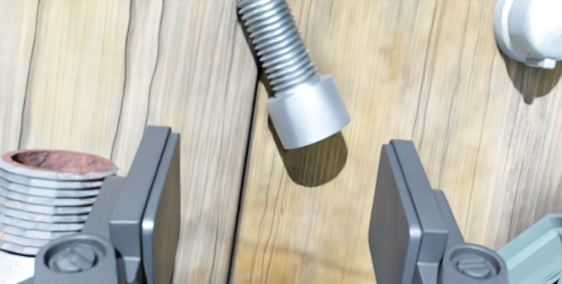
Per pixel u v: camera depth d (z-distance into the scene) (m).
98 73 0.236
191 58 0.249
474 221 0.321
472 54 0.302
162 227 0.124
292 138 0.246
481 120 0.311
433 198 0.129
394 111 0.290
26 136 0.230
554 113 0.329
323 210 0.285
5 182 0.171
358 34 0.276
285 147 0.252
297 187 0.277
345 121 0.250
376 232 0.153
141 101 0.244
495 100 0.312
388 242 0.139
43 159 0.192
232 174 0.264
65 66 0.231
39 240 0.172
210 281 0.269
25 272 0.170
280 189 0.274
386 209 0.144
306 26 0.266
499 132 0.317
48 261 0.104
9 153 0.181
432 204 0.127
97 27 0.233
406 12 0.284
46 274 0.098
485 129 0.313
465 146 0.310
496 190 0.323
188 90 0.251
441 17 0.291
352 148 0.285
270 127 0.267
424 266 0.122
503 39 0.300
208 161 0.259
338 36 0.272
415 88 0.293
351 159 0.286
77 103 0.235
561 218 0.334
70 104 0.234
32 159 0.189
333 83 0.249
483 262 0.118
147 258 0.114
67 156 0.195
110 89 0.239
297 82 0.245
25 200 0.168
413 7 0.284
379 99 0.286
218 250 0.268
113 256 0.104
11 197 0.169
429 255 0.122
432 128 0.300
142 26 0.239
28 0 0.222
